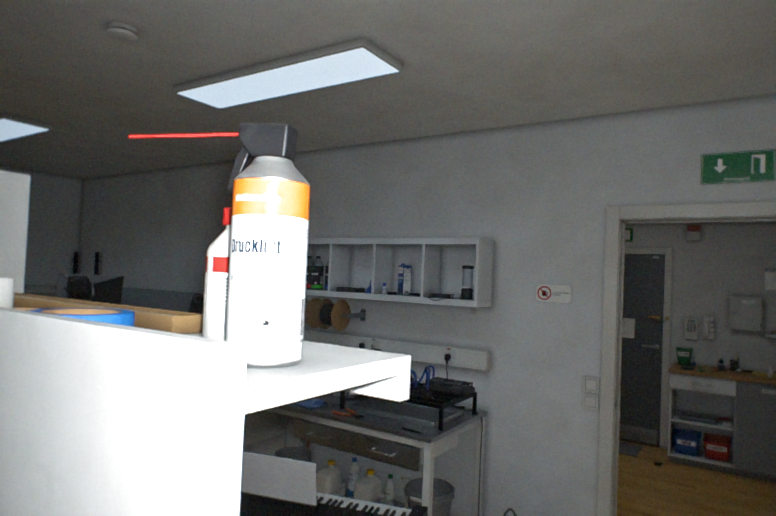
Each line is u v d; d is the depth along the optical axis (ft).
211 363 1.178
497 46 6.906
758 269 17.115
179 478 1.220
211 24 6.623
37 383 1.601
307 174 13.350
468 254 10.837
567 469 9.613
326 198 12.978
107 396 1.394
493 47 6.940
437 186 11.323
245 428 11.508
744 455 15.718
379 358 1.707
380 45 7.024
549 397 9.845
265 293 1.445
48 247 18.319
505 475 10.232
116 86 9.081
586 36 6.522
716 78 7.650
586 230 9.621
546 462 9.821
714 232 17.820
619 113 9.390
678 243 18.384
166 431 1.253
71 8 6.358
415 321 11.466
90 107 10.369
